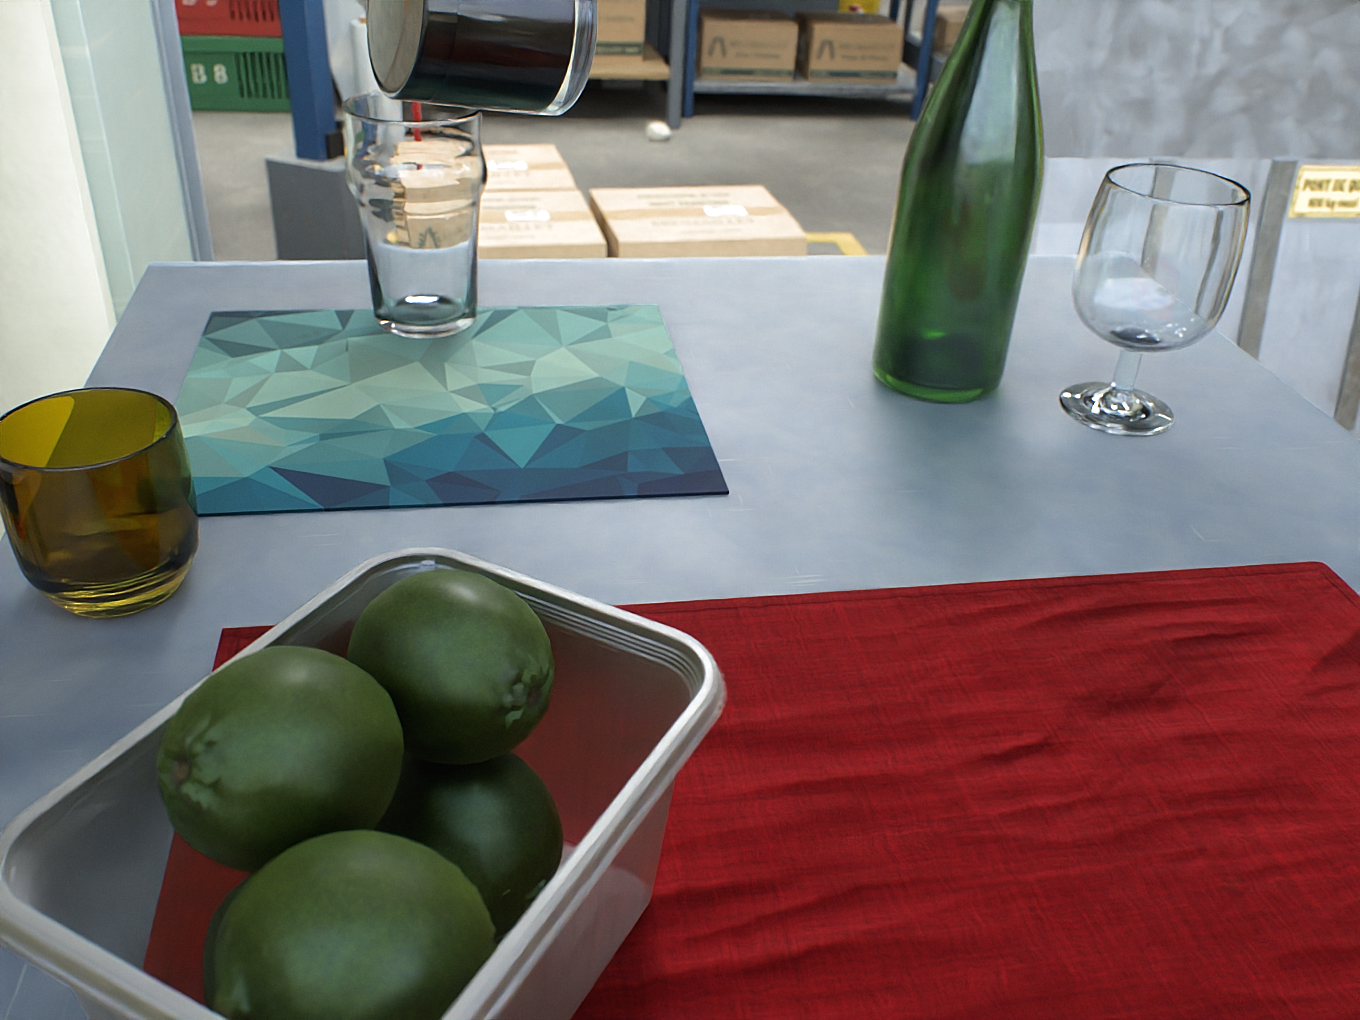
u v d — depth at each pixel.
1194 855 0.465
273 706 0.322
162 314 0.836
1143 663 0.565
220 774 0.314
